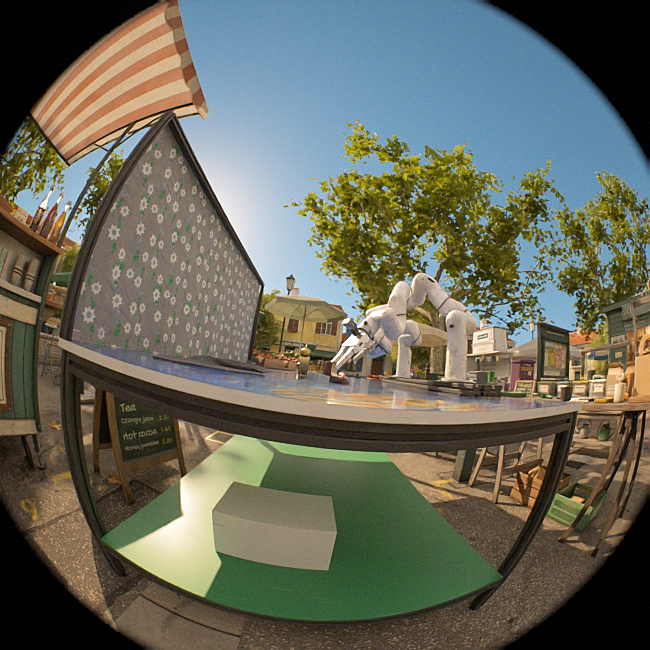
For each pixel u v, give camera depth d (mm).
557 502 613
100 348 396
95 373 327
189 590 240
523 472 1102
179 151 627
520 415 326
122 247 521
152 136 426
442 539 583
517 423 333
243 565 424
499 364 2105
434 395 664
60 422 951
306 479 1148
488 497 1166
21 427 295
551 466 344
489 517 903
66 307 326
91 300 433
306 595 338
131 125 714
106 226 431
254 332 2170
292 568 454
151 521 464
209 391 317
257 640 176
